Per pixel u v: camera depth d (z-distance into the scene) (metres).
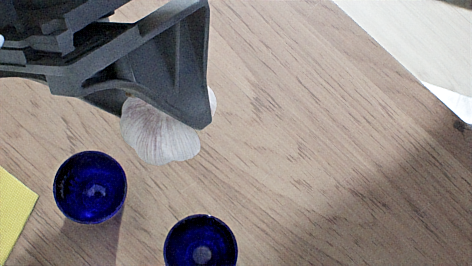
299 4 0.732
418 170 0.710
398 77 0.722
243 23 0.728
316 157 0.711
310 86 0.720
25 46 0.482
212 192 0.705
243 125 0.714
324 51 0.725
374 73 0.723
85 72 0.474
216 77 0.721
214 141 0.712
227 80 0.720
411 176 0.709
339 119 0.716
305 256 0.698
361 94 0.720
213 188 0.706
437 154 0.712
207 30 0.542
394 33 1.503
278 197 0.705
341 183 0.708
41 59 0.492
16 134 0.711
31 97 0.716
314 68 0.723
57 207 0.702
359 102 0.719
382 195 0.706
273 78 0.721
